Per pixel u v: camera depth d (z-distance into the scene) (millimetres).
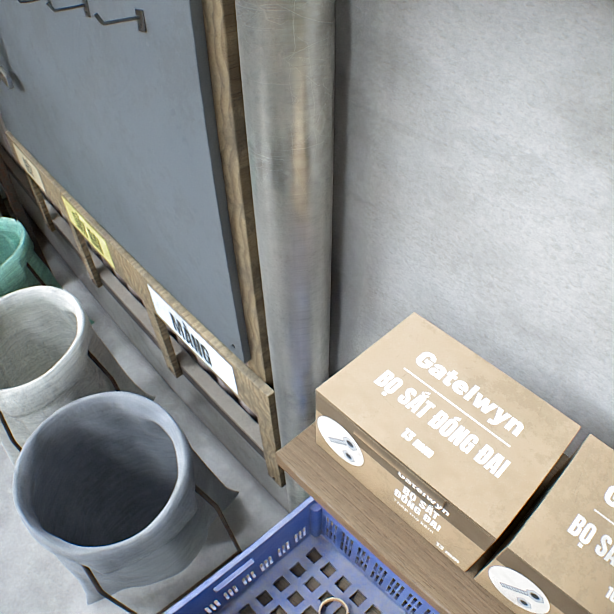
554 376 526
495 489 375
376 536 446
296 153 527
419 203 552
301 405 881
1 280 1749
